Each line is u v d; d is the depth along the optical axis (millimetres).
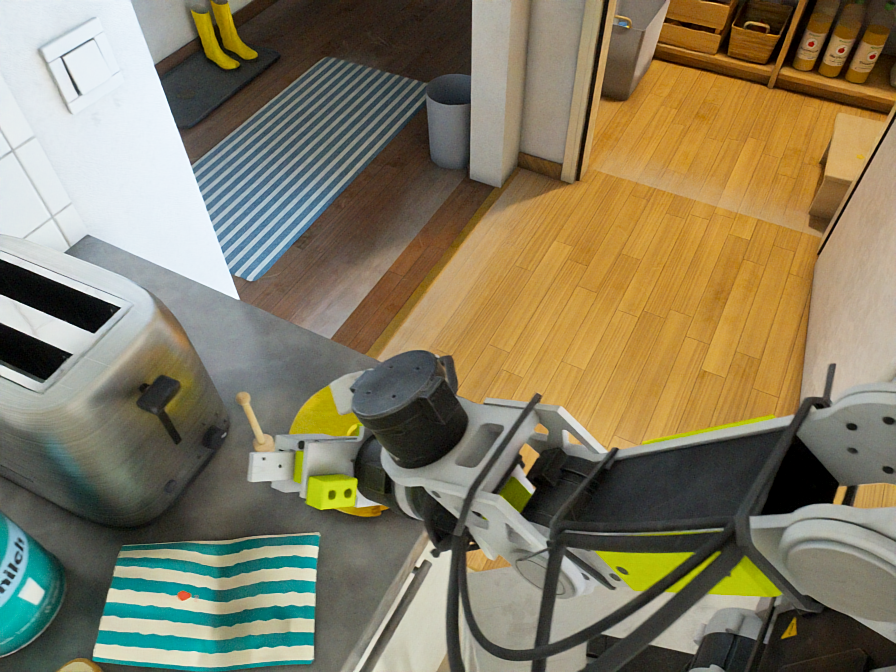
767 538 267
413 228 2289
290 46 3059
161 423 612
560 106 2245
